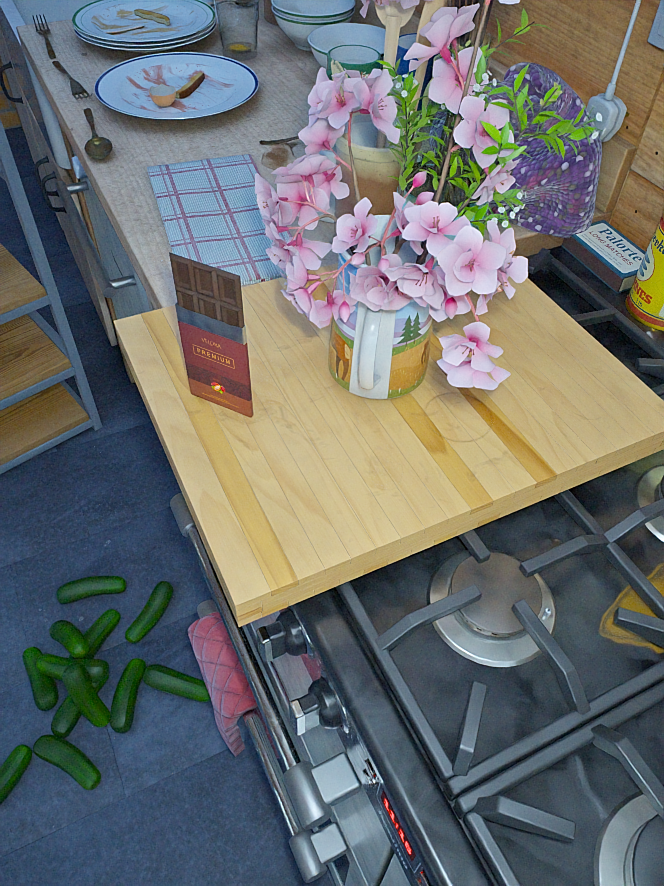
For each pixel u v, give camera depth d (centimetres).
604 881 45.4
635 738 51.9
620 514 65.6
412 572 60.8
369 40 122.4
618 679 54.9
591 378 66.6
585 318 79.9
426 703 53.2
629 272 84.3
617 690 51.7
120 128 106.6
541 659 55.8
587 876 45.8
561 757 48.6
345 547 53.2
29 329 176.1
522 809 44.4
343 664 53.2
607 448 60.6
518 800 48.8
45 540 164.3
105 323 189.0
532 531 64.0
